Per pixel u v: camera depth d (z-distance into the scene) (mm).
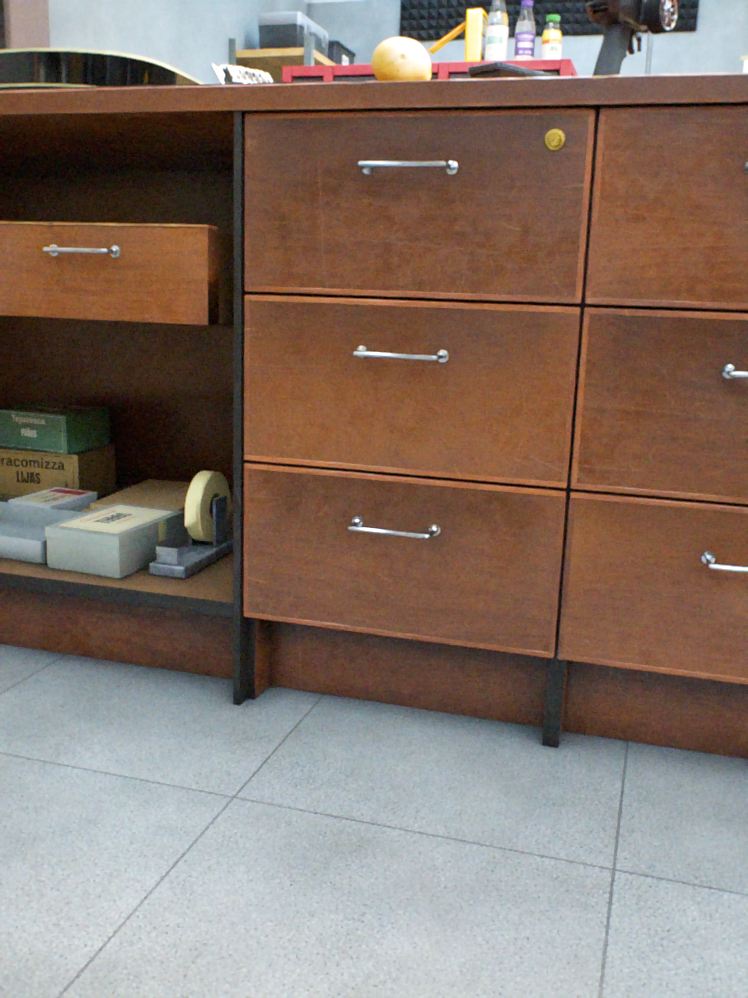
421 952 823
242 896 890
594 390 1079
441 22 5086
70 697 1294
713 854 981
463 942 837
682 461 1068
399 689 1297
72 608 1420
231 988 774
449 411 1131
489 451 1127
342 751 1170
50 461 1761
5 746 1155
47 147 1520
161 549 1348
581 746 1203
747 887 928
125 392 1911
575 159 1037
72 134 1367
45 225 1206
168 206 1808
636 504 1091
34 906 866
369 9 5209
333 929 849
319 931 845
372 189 1105
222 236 1186
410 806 1052
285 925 852
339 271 1135
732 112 986
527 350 1091
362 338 1143
